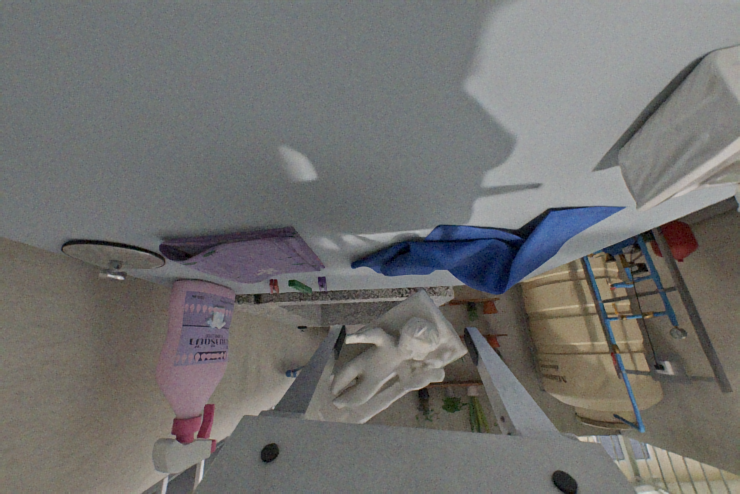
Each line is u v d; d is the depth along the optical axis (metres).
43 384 0.281
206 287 0.396
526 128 0.136
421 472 0.086
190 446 0.358
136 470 0.389
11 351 0.256
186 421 0.357
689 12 0.090
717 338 1.989
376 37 0.093
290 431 0.103
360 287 0.490
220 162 0.152
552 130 0.138
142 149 0.140
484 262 0.305
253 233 0.241
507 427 0.128
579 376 2.262
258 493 0.083
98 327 0.342
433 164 0.161
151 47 0.093
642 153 0.135
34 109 0.115
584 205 0.218
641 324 2.527
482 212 0.223
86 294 0.328
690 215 1.950
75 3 0.081
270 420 0.108
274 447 0.095
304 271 0.343
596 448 0.090
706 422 2.073
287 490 0.083
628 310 2.353
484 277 0.296
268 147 0.142
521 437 0.095
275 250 0.262
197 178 0.165
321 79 0.107
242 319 0.752
